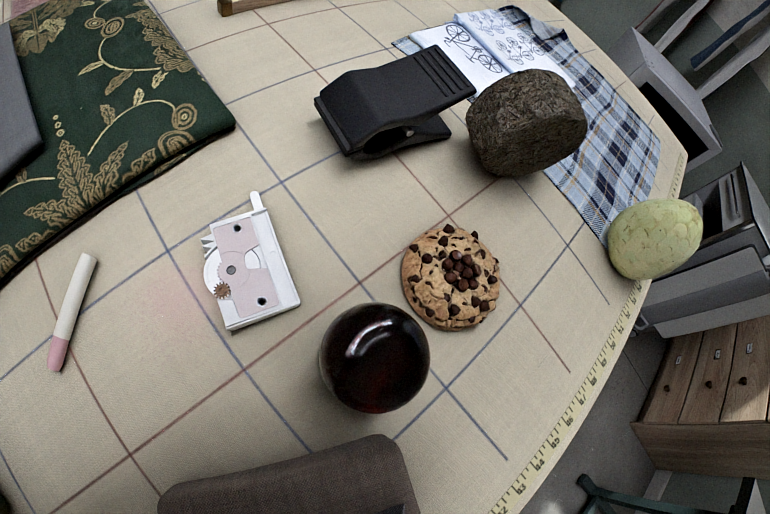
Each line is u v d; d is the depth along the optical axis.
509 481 0.213
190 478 0.159
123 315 0.180
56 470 0.128
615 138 0.429
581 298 0.293
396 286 0.242
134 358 0.173
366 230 0.251
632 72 0.854
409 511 0.155
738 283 0.760
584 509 1.079
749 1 0.747
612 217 0.352
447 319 0.233
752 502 0.448
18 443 0.123
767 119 0.979
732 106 1.116
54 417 0.140
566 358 0.265
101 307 0.176
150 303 0.188
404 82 0.246
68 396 0.149
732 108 1.122
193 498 0.129
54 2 0.221
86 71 0.209
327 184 0.255
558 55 0.474
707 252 0.894
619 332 0.294
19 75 0.172
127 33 0.233
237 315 0.194
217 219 0.220
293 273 0.224
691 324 1.017
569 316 0.281
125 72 0.219
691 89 0.959
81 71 0.207
